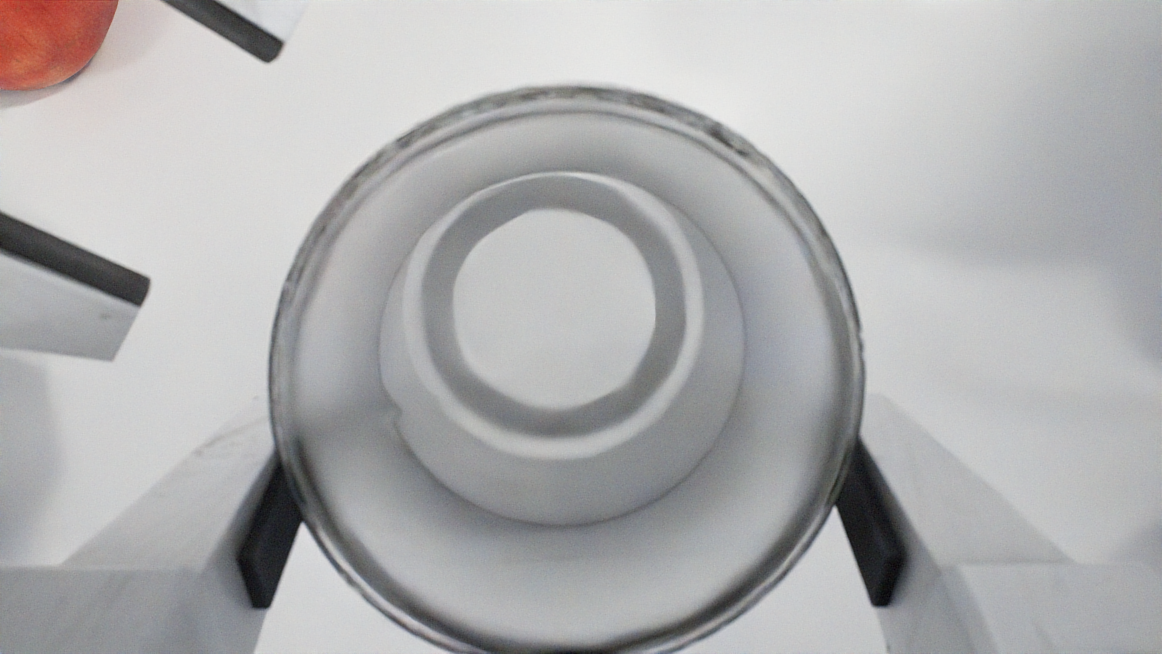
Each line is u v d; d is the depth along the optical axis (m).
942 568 0.078
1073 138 0.273
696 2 0.284
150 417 0.269
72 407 0.271
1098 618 0.070
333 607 0.259
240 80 0.286
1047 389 0.261
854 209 0.272
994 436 0.259
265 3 0.080
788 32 0.281
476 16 0.286
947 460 0.094
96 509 0.266
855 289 0.268
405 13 0.287
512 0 0.287
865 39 0.280
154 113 0.285
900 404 0.262
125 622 0.069
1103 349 0.262
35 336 0.077
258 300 0.274
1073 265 0.266
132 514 0.084
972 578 0.074
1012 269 0.267
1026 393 0.261
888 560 0.086
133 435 0.269
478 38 0.285
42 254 0.077
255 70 0.286
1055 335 0.263
